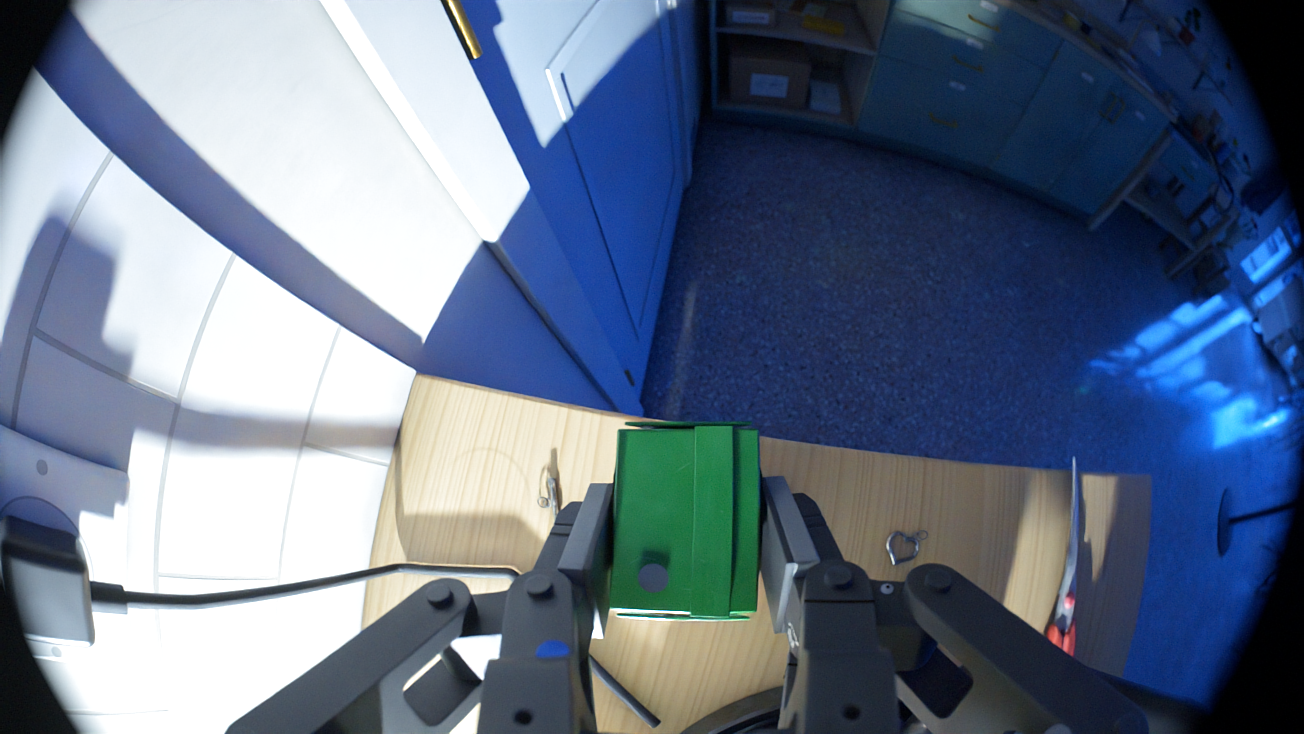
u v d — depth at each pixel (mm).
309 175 144
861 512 187
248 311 122
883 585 61
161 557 71
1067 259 1111
